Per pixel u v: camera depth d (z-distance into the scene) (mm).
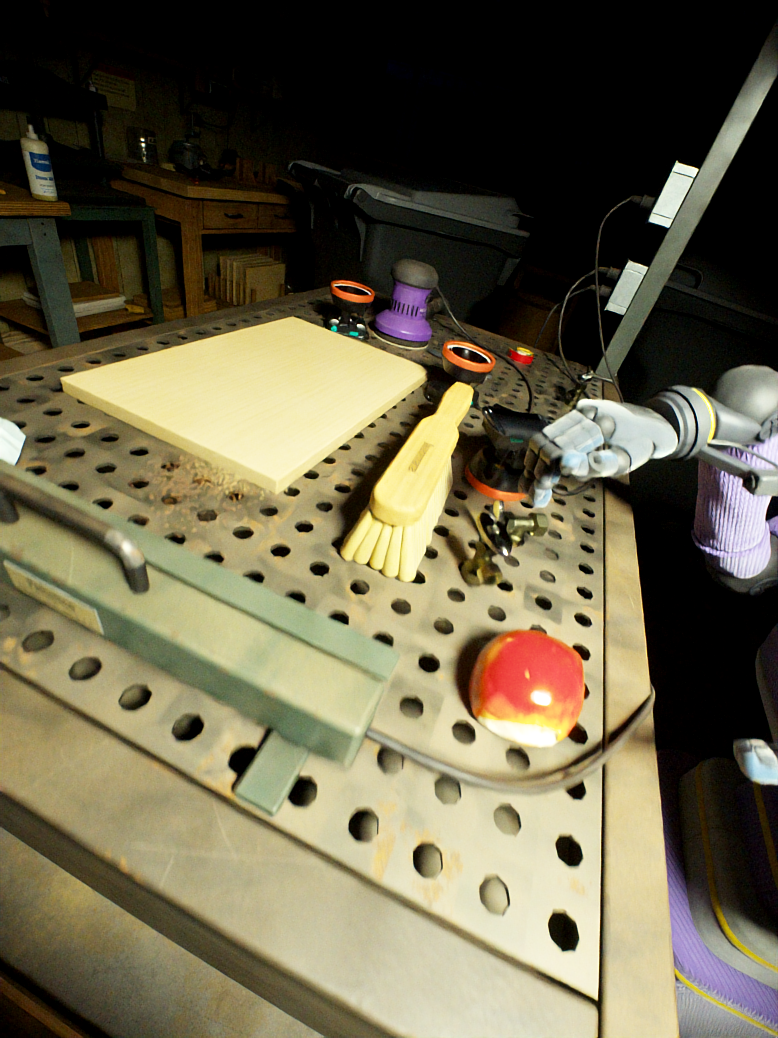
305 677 226
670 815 688
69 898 767
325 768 261
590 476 322
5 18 1558
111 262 2262
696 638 1706
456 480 550
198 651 225
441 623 483
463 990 199
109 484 402
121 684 270
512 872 242
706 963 547
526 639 312
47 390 494
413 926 214
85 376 500
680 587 1942
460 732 369
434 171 6287
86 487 392
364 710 220
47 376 517
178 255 2739
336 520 438
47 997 672
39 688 297
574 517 548
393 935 209
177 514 393
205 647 226
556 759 299
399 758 333
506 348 1093
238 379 582
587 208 5196
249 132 2833
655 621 1727
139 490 405
